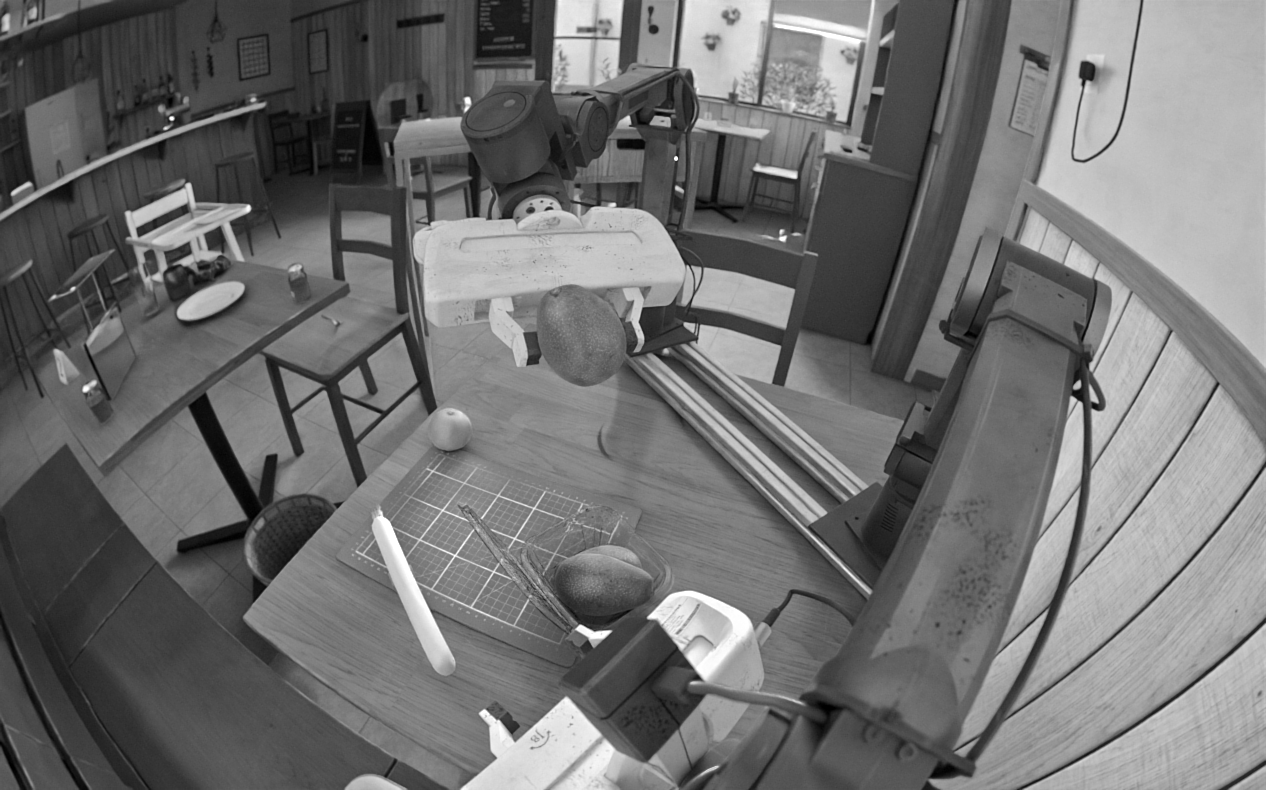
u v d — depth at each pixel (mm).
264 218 3662
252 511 1229
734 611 280
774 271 1127
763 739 124
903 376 2292
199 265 1062
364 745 577
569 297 293
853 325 2510
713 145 4253
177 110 2453
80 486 798
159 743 456
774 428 725
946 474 165
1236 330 283
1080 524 135
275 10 4193
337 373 1305
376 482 609
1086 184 632
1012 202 1676
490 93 348
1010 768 465
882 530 520
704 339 2433
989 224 1768
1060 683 453
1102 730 337
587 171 1588
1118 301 532
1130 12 402
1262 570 198
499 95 345
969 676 123
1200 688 224
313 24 4485
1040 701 477
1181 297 371
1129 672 338
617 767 204
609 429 732
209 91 3921
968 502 155
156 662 564
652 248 401
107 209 2135
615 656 172
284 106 5100
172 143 2481
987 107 1502
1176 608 303
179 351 801
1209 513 293
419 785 548
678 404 770
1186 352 371
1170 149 384
